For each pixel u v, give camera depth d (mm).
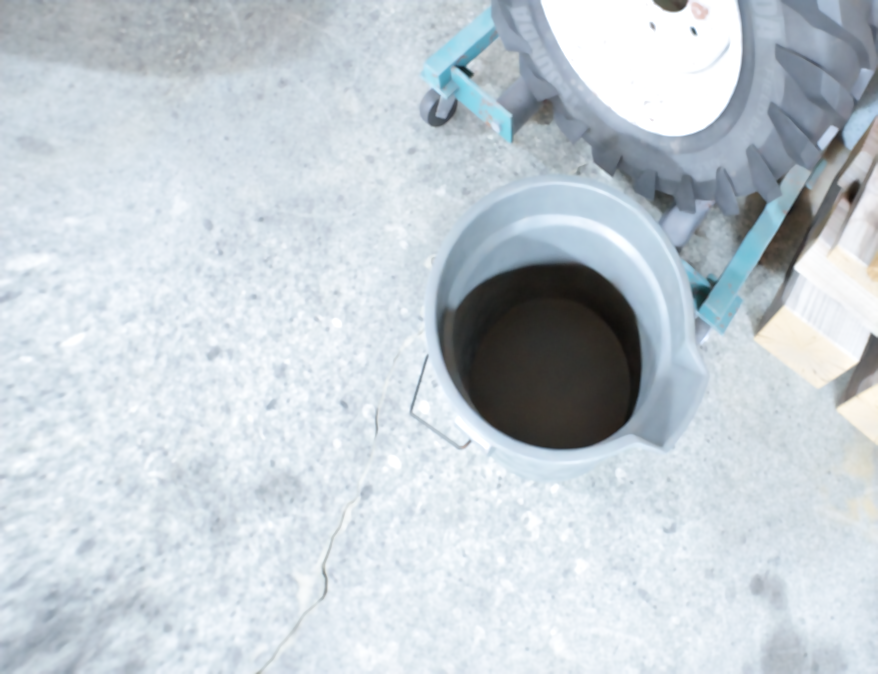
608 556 868
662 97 905
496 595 822
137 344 858
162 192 958
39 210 917
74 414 813
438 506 854
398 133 1083
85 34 1051
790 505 943
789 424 996
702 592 870
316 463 846
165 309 885
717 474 942
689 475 934
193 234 940
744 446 968
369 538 821
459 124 1113
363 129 1074
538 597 831
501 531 856
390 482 855
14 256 886
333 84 1100
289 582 776
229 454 824
